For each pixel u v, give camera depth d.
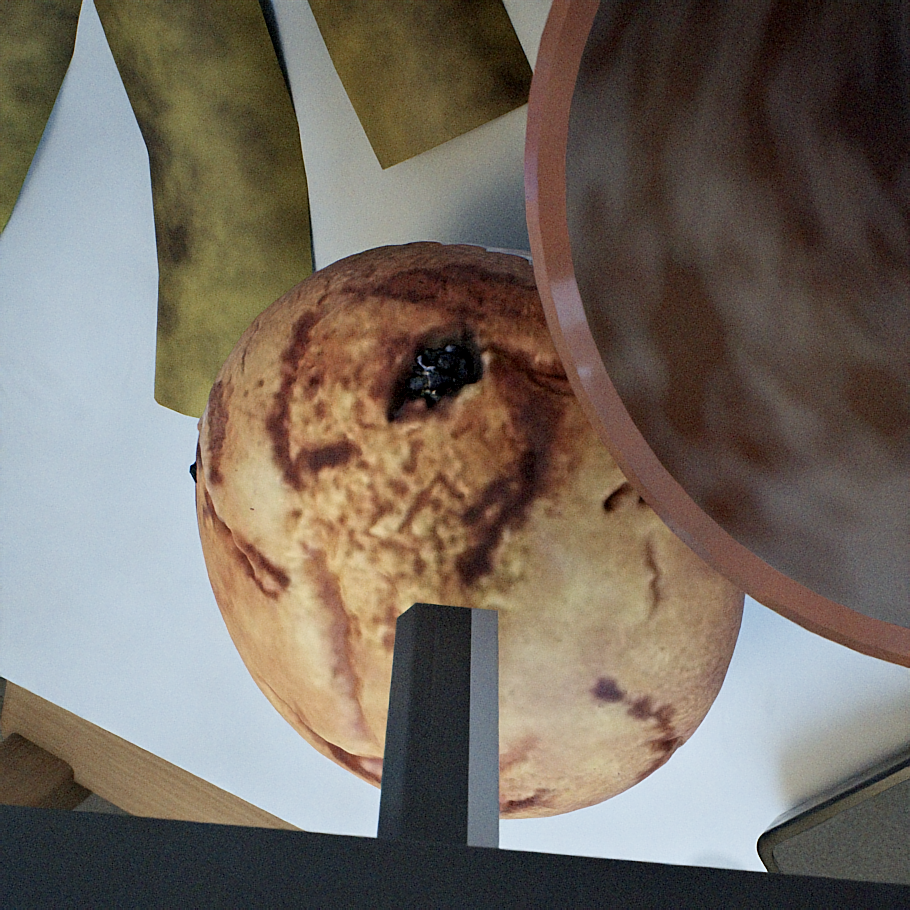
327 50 0.286
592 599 0.239
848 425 0.208
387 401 0.238
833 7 0.222
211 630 0.349
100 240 0.320
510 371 0.234
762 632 0.301
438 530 0.238
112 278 0.322
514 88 0.274
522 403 0.234
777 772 0.312
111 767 0.805
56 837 0.165
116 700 0.368
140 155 0.309
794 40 0.215
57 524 0.353
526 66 0.274
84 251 0.322
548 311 0.183
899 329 0.226
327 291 0.246
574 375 0.185
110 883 0.162
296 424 0.244
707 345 0.199
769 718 0.308
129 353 0.328
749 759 0.313
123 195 0.313
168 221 0.305
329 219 0.299
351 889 0.165
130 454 0.338
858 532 0.195
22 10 0.300
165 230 0.306
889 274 0.231
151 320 0.323
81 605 0.360
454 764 0.200
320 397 0.242
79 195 0.317
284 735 0.354
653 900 0.168
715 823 0.322
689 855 0.327
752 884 0.171
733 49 0.201
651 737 0.254
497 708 0.210
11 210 0.323
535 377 0.235
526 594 0.238
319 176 0.297
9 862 0.162
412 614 0.226
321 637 0.254
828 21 0.222
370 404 0.238
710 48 0.196
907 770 0.289
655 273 0.193
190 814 0.798
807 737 0.306
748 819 0.319
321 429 0.242
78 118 0.310
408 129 0.278
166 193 0.303
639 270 0.191
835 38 0.226
